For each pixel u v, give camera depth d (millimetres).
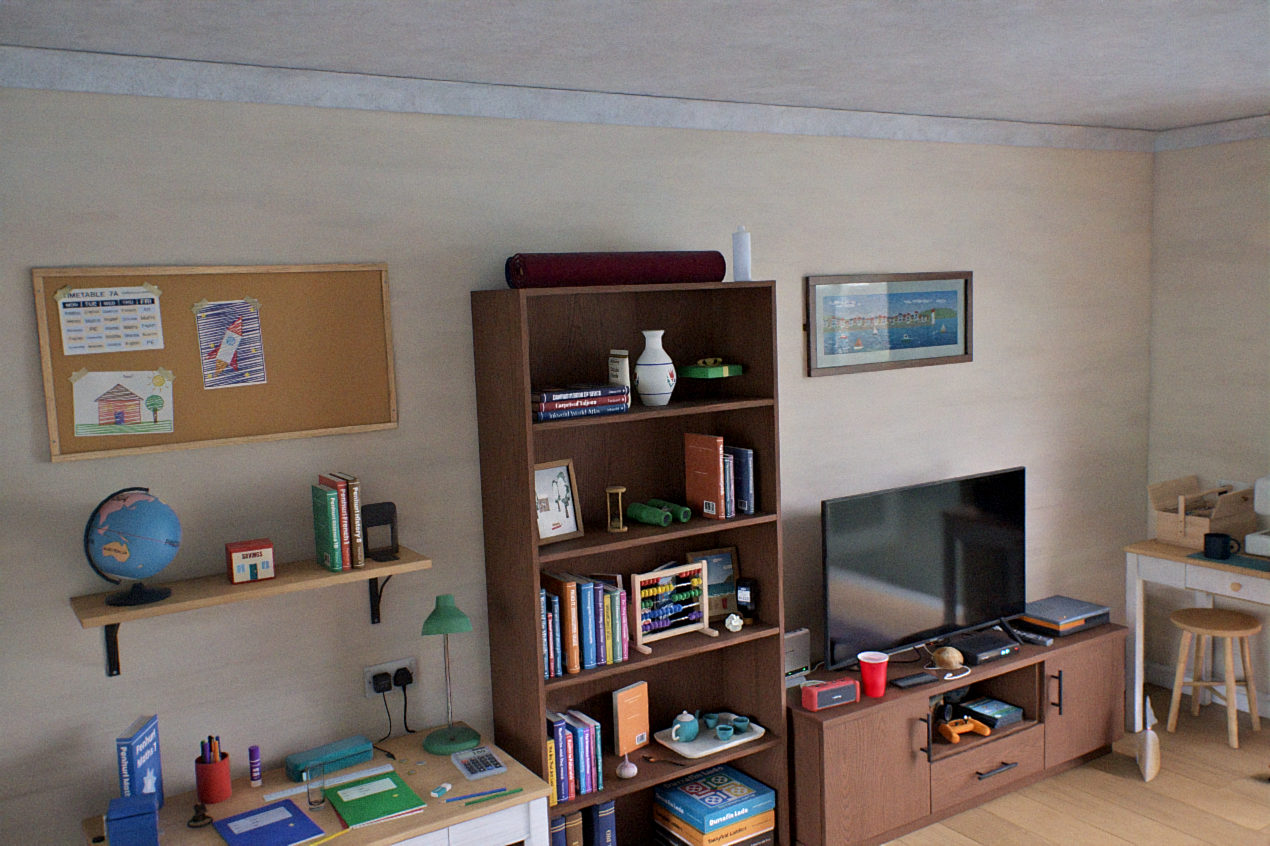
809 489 3864
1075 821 3760
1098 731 4146
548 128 3218
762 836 3459
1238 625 4322
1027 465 4479
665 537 3159
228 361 2779
